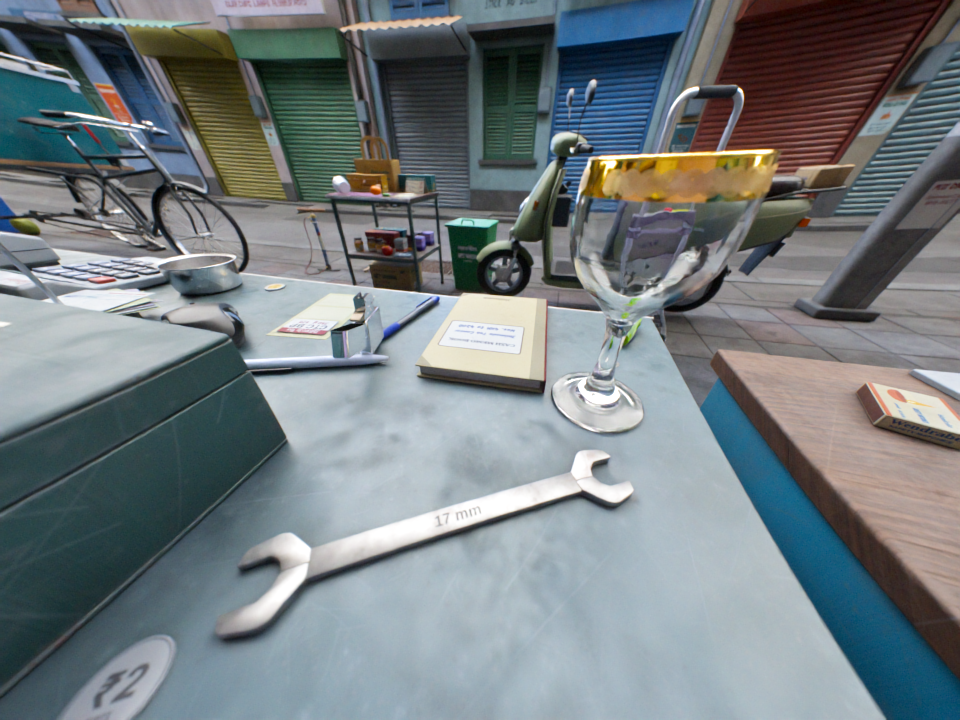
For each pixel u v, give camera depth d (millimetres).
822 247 3651
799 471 227
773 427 254
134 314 341
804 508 227
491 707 108
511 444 202
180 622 128
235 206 6522
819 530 216
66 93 2577
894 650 177
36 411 109
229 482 170
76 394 116
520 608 129
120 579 136
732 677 116
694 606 132
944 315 2107
